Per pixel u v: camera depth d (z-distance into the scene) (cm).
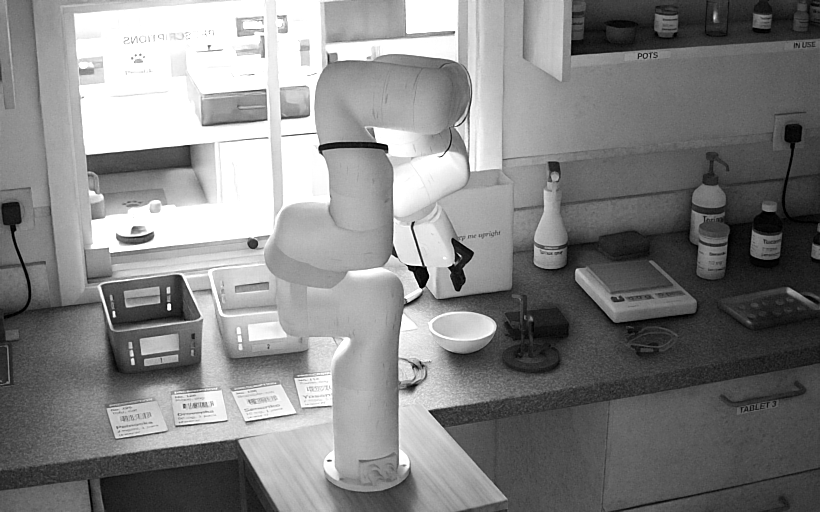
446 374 225.5
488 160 269.5
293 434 200.6
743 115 285.3
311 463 192.6
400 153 188.6
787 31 267.3
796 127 286.5
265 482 187.7
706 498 241.4
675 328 241.3
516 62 265.7
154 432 206.8
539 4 253.9
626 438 231.1
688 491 239.5
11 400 216.8
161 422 209.8
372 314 177.3
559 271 267.3
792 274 264.2
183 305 245.8
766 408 238.3
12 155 242.7
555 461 257.3
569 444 249.3
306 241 171.3
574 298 254.7
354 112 167.7
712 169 275.8
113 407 214.4
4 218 242.9
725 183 289.7
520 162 273.3
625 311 241.8
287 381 223.6
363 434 183.7
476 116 267.0
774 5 277.6
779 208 293.8
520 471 277.8
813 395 240.7
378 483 181.4
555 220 266.0
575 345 235.4
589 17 266.2
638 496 236.4
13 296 249.7
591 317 246.4
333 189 169.6
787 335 237.5
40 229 249.0
